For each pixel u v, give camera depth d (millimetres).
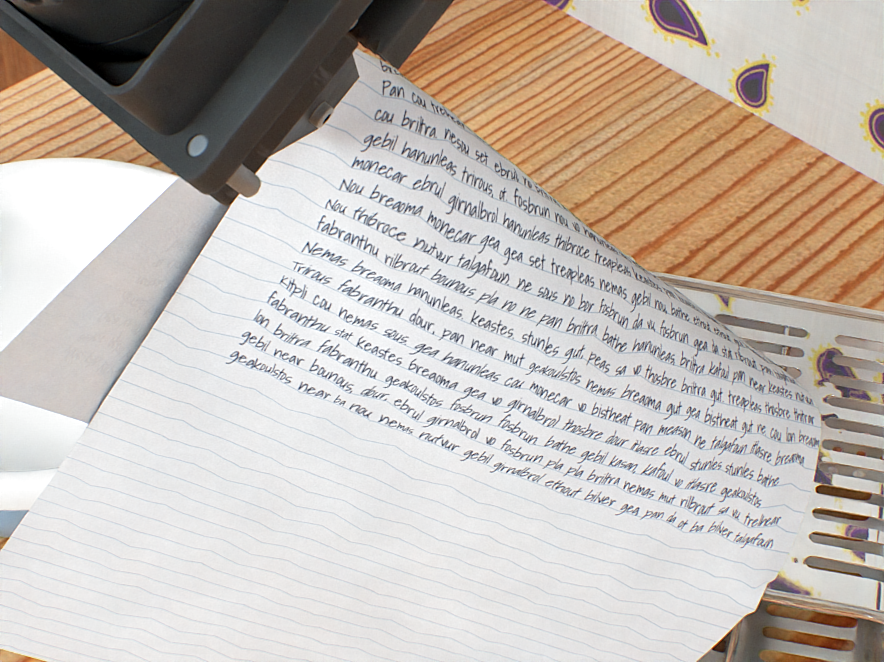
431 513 553
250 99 368
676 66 963
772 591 604
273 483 541
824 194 892
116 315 490
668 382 544
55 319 473
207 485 541
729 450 565
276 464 535
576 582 582
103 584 575
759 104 933
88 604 582
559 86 952
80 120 923
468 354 509
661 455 552
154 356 505
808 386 677
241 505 548
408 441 530
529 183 503
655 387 542
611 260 524
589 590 586
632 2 963
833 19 871
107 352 501
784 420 581
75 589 576
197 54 364
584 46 979
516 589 584
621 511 560
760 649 687
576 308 515
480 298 499
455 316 501
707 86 954
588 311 519
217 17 363
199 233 486
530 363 517
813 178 901
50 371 491
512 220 496
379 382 513
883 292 840
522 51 975
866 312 705
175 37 358
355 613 594
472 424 526
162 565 569
